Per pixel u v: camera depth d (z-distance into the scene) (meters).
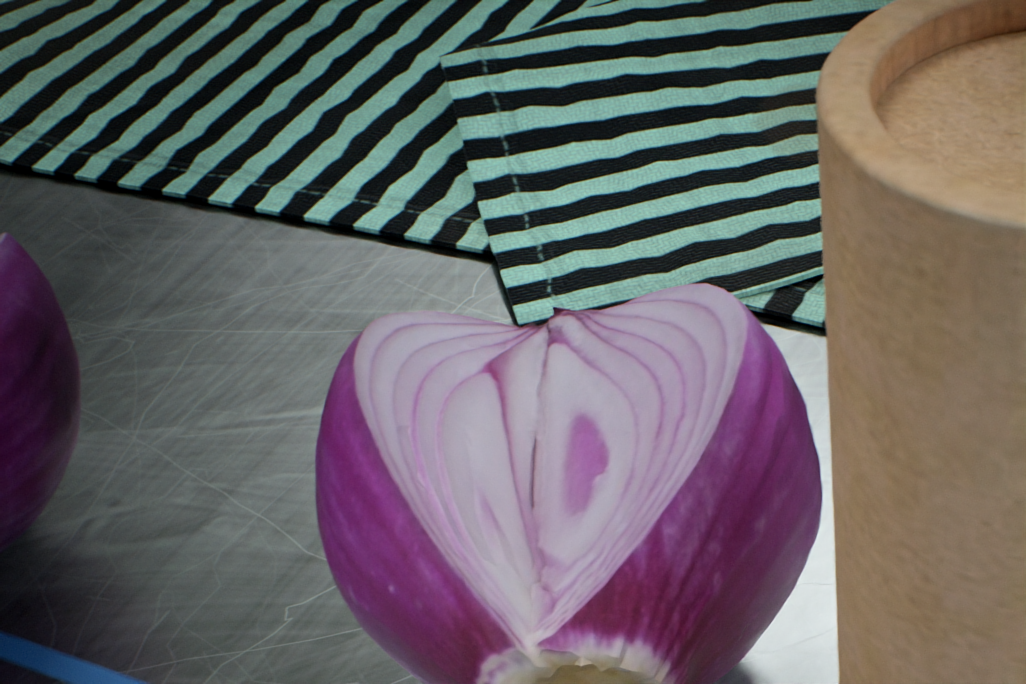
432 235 0.436
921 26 0.228
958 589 0.233
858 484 0.237
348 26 0.503
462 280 0.428
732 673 0.347
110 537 0.380
